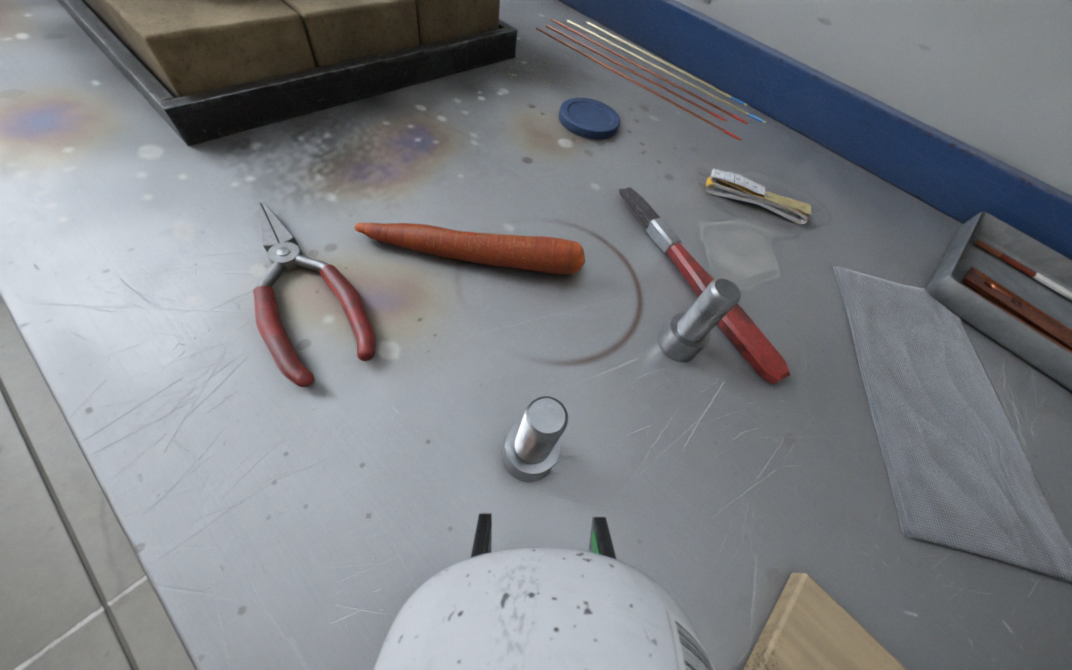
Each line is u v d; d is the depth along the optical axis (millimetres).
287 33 320
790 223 389
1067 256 403
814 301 331
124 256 247
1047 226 401
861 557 219
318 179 313
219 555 174
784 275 343
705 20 505
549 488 212
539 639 67
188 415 203
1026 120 397
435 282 276
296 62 338
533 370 250
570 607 73
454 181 340
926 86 431
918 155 438
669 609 82
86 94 323
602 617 72
